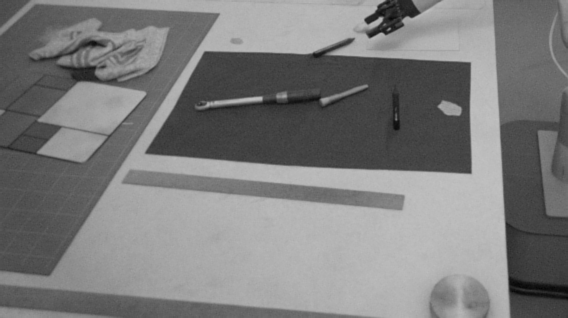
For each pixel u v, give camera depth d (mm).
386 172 1330
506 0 3287
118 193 1304
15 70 1663
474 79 1577
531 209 1794
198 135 1439
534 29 3059
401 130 1432
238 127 1457
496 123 1443
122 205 1278
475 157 1357
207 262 1160
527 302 1878
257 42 1740
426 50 1685
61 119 1492
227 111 1505
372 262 1149
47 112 1514
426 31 1757
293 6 1890
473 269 1131
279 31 1782
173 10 1893
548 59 2858
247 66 1650
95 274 1147
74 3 1945
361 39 1737
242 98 1543
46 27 1831
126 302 1095
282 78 1603
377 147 1386
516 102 2622
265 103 1524
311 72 1620
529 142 2014
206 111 1507
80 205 1277
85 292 1116
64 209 1270
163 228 1227
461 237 1188
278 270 1142
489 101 1507
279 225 1224
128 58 1674
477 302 1054
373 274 1129
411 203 1259
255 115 1486
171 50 1716
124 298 1102
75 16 1876
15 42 1772
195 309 1080
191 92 1568
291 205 1264
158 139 1433
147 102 1538
